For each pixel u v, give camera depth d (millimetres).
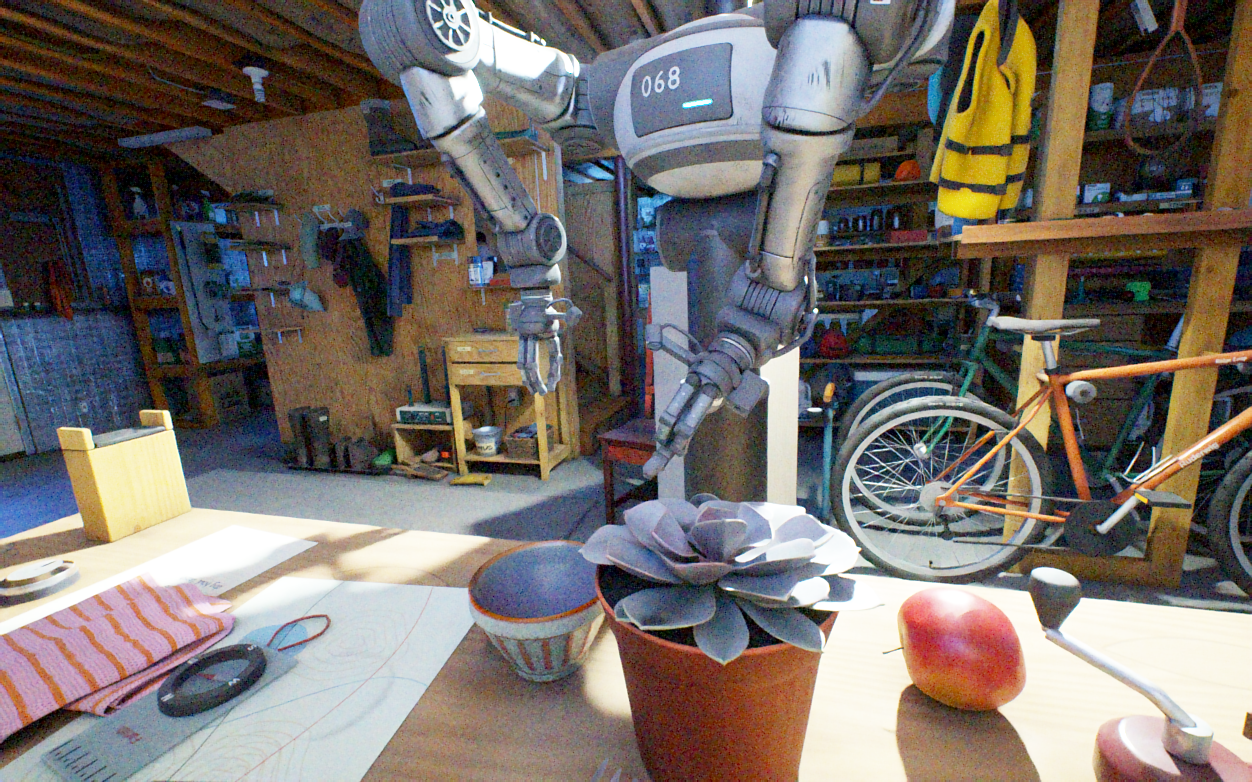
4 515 2924
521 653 308
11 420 3988
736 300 439
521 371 641
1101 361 2932
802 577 232
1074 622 361
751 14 522
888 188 3237
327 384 3837
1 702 307
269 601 428
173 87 2987
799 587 224
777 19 315
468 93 507
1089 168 3195
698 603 224
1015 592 397
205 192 4745
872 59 317
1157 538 1797
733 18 517
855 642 351
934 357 3283
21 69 2611
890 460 3148
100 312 4477
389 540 525
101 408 4488
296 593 437
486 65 528
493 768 271
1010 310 3459
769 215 380
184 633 369
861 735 281
